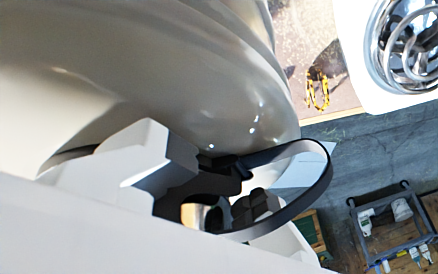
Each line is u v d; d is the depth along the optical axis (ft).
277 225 0.298
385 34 0.943
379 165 7.976
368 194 9.661
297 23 0.914
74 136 0.243
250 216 0.322
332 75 1.166
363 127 5.981
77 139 0.246
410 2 0.876
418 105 6.111
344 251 10.318
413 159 8.607
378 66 1.007
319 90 1.210
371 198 10.147
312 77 1.132
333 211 9.704
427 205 11.646
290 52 0.995
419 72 1.186
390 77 0.996
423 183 11.128
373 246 10.623
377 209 9.535
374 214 9.659
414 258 9.251
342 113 1.409
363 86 1.089
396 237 10.942
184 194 0.262
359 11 0.806
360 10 0.805
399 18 0.911
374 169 8.074
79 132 0.242
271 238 0.331
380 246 10.657
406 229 11.188
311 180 7.047
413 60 1.108
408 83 1.194
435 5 0.814
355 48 0.917
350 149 6.553
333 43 1.035
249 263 0.177
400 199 9.716
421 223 11.421
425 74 1.121
